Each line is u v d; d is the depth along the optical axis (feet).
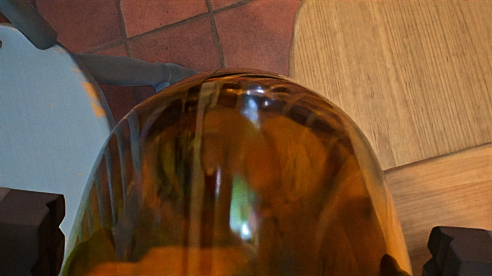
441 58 1.778
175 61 3.612
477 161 0.798
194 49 3.597
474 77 1.749
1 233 0.363
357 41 1.842
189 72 3.256
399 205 0.812
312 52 1.868
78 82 2.033
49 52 2.076
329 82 1.842
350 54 1.841
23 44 2.104
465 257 0.376
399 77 1.797
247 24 3.546
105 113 2.023
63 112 2.028
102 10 3.776
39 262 0.384
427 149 1.747
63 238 0.424
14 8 1.880
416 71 1.789
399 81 1.795
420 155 1.749
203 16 3.617
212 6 3.614
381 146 1.777
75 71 2.049
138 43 3.685
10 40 2.119
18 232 0.363
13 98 2.080
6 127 2.068
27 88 2.074
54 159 2.009
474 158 0.800
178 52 3.617
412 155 1.754
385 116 1.788
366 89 1.813
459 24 1.782
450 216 0.795
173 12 3.665
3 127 2.071
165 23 3.665
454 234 0.405
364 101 1.809
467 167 0.800
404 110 1.779
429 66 1.782
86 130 1.999
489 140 1.713
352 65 1.834
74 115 2.017
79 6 3.817
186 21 3.636
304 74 1.863
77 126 2.009
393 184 0.818
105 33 3.746
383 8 1.840
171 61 3.618
